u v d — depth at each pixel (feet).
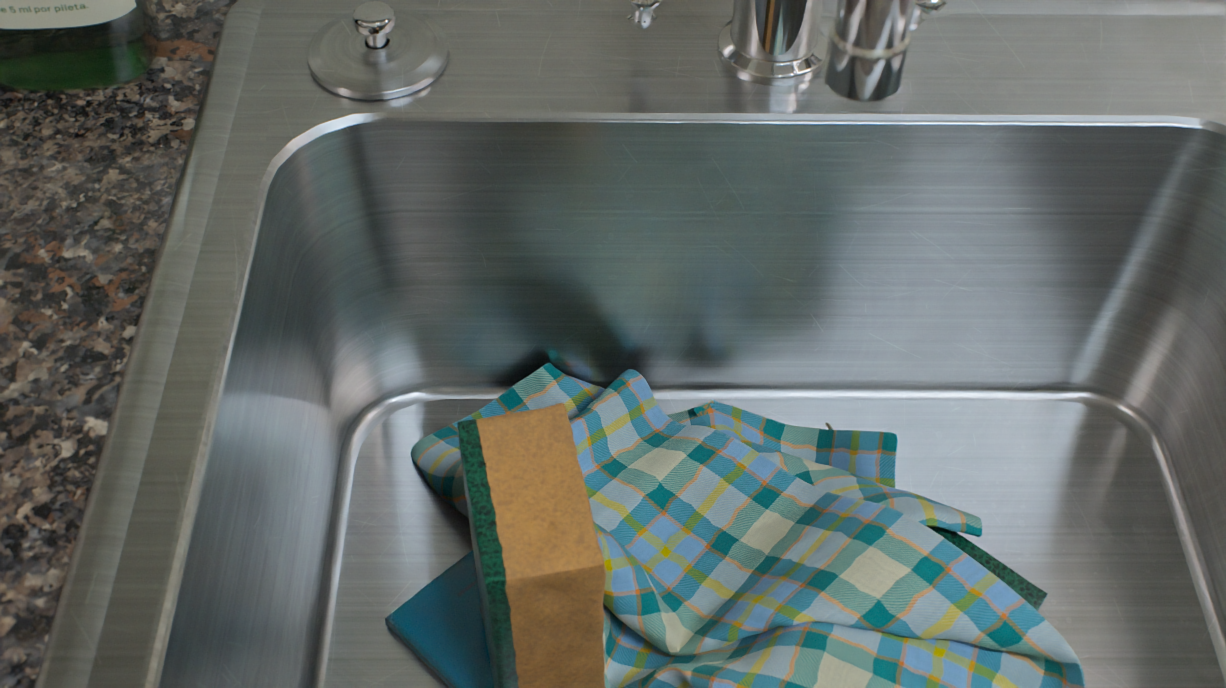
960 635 2.048
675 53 2.313
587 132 2.228
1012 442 2.562
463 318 2.499
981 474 2.514
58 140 2.163
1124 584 2.370
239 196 2.076
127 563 1.664
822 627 2.073
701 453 2.420
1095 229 2.374
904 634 2.066
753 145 2.248
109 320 1.924
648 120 2.216
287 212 2.185
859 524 2.173
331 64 2.244
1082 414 2.607
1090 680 2.252
